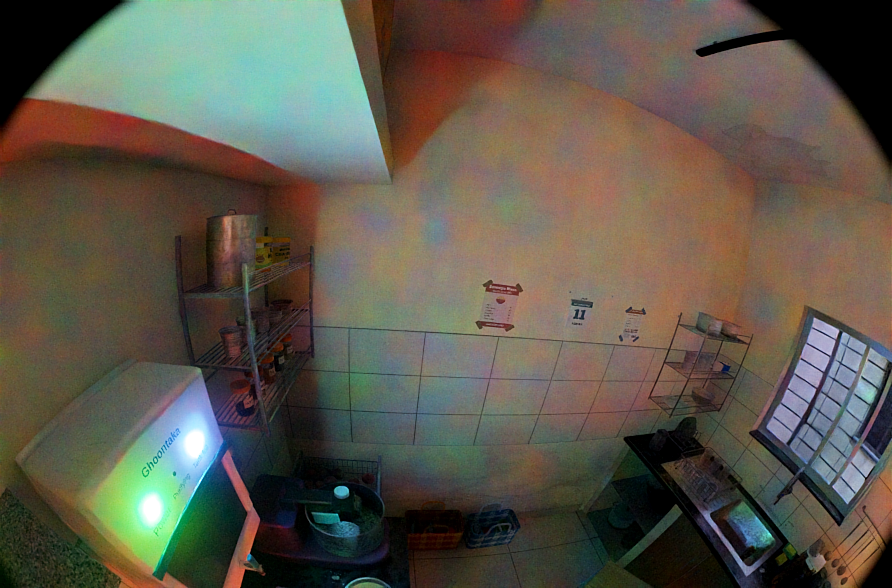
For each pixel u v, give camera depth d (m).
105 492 0.183
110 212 0.304
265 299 1.139
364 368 1.346
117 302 0.383
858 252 0.411
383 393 1.409
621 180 1.071
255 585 0.682
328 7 0.080
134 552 0.191
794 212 0.805
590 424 1.629
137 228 0.395
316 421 1.448
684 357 1.507
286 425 1.446
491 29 0.570
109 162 0.246
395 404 1.440
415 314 1.273
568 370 1.449
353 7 0.096
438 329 1.310
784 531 0.694
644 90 0.724
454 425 1.525
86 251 0.274
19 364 0.151
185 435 0.381
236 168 0.585
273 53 0.129
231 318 0.898
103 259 0.322
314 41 0.123
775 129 0.436
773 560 0.573
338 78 0.199
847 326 0.598
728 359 1.473
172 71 0.101
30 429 0.160
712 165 1.012
